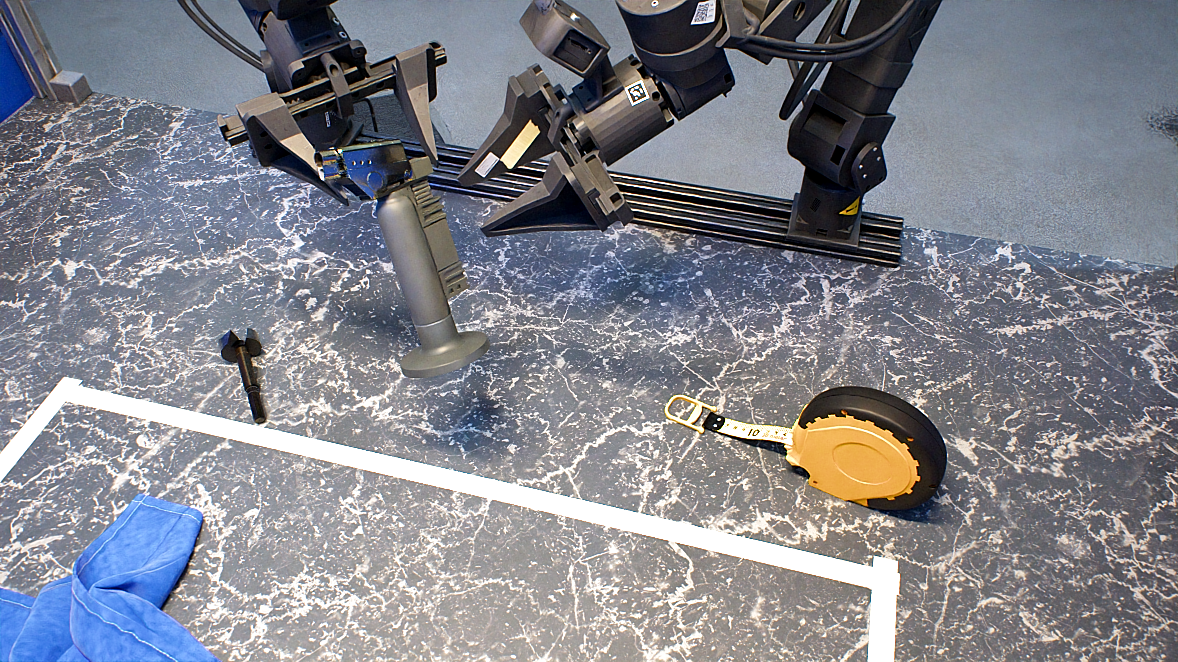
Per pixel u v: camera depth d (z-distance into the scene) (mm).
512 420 813
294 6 621
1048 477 773
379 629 684
